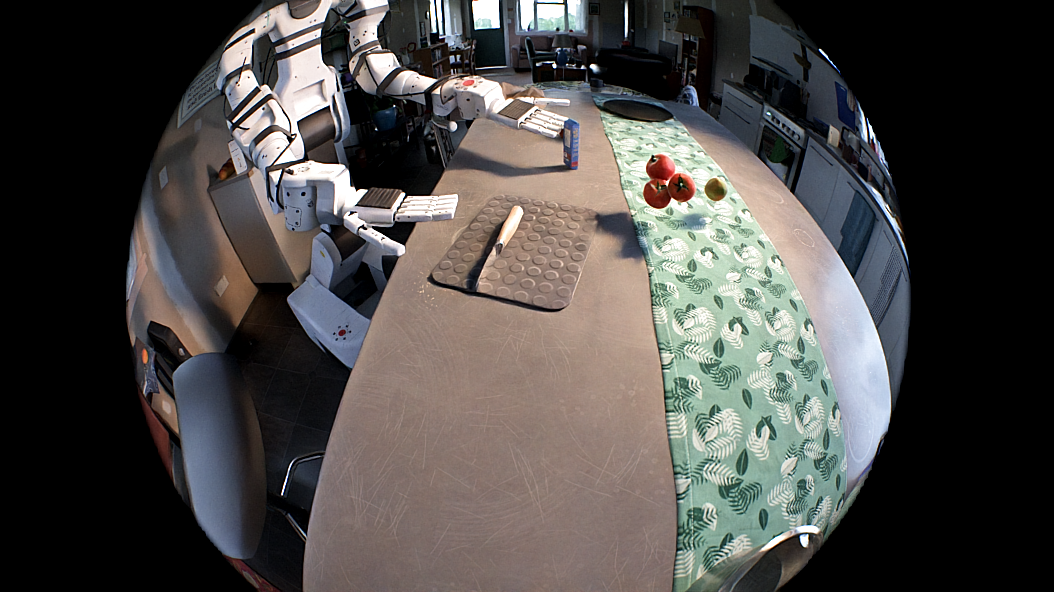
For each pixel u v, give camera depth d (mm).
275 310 1758
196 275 1283
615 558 247
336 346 1117
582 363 405
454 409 370
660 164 543
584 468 317
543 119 718
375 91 787
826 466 252
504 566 249
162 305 973
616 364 401
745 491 269
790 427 309
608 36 6047
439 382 395
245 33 342
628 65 3150
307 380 1428
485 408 370
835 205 1273
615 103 1163
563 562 250
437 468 322
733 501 265
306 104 731
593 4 5480
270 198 487
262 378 1423
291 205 453
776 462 283
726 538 237
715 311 447
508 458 329
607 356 410
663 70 3112
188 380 482
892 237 705
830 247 554
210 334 1410
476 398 379
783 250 543
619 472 311
